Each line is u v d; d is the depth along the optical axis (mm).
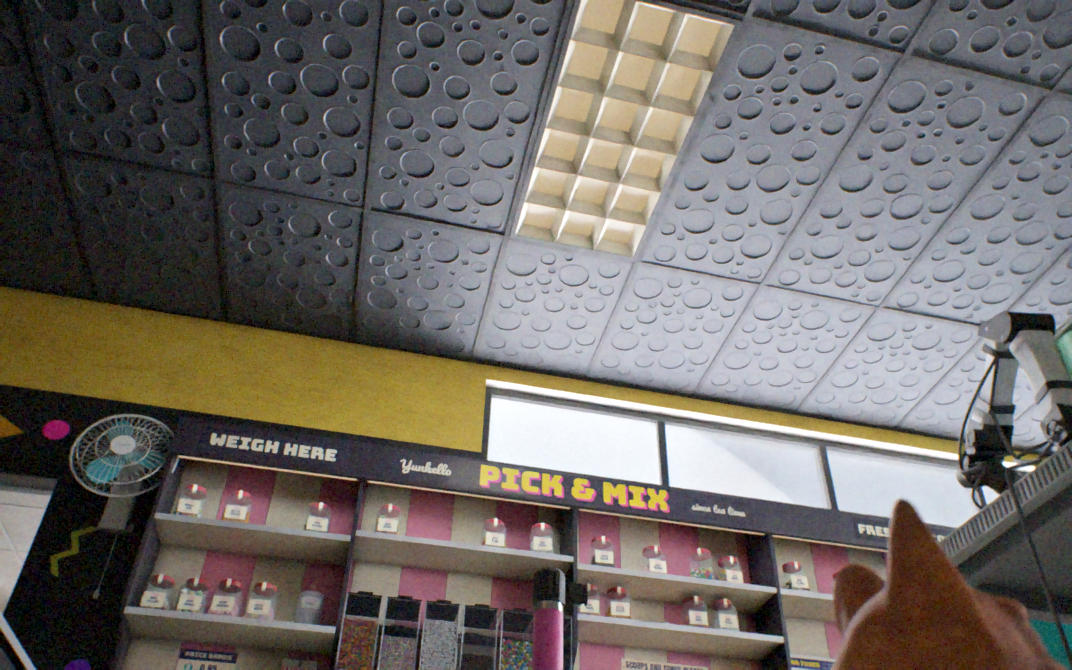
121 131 3556
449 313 4395
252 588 3700
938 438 5217
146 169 3694
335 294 4299
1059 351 2344
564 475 4073
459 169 3690
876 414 5047
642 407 4836
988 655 608
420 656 3463
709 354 4631
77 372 4094
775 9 3121
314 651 3592
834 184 3732
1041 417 1666
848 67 3294
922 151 3600
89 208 3879
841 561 4516
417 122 3503
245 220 3925
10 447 3812
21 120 3515
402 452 3933
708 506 4171
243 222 3935
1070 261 4079
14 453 3801
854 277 4173
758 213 3860
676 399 4893
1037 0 3090
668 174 3688
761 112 3450
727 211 3856
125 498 3752
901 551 661
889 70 3303
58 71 3345
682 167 3659
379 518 3825
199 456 3692
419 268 4151
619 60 3301
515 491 3959
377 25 3175
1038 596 1808
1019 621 648
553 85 3354
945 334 4485
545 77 3337
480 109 3457
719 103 3421
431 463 3937
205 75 3345
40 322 4198
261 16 3152
